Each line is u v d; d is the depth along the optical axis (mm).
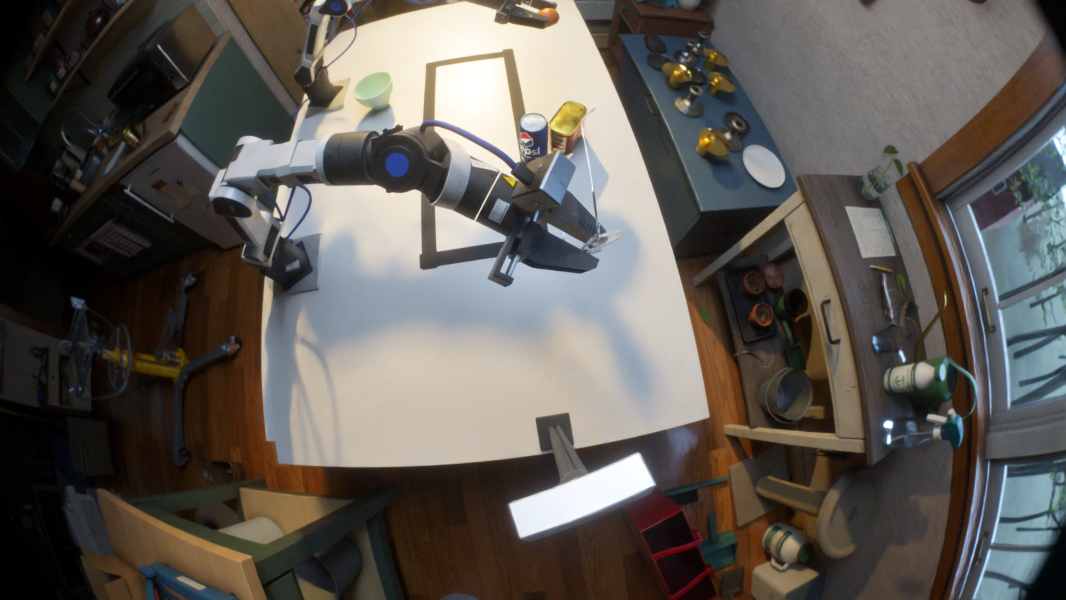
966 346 386
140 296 1434
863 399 534
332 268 690
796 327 1176
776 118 1060
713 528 1073
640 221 714
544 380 625
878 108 587
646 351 638
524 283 677
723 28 1161
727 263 1151
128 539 297
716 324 1382
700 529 1134
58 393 721
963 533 234
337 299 670
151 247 1239
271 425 592
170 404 1243
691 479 1202
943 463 420
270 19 952
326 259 696
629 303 664
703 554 1045
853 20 527
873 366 541
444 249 698
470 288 675
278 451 574
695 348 638
